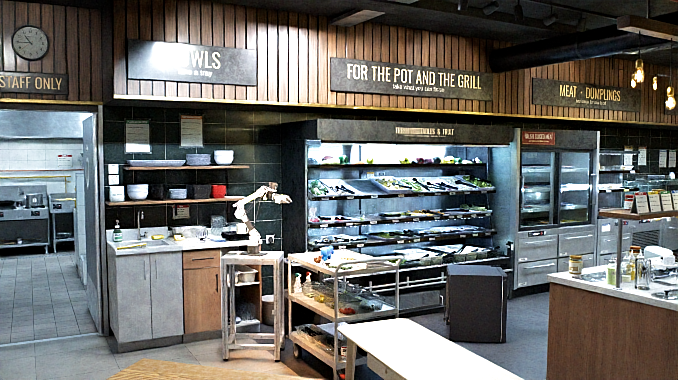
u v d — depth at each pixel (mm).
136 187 5052
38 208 9560
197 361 4595
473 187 6481
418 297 5862
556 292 3648
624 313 3219
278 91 5156
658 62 7752
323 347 4394
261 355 4747
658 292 3187
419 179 6598
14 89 4698
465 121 7191
